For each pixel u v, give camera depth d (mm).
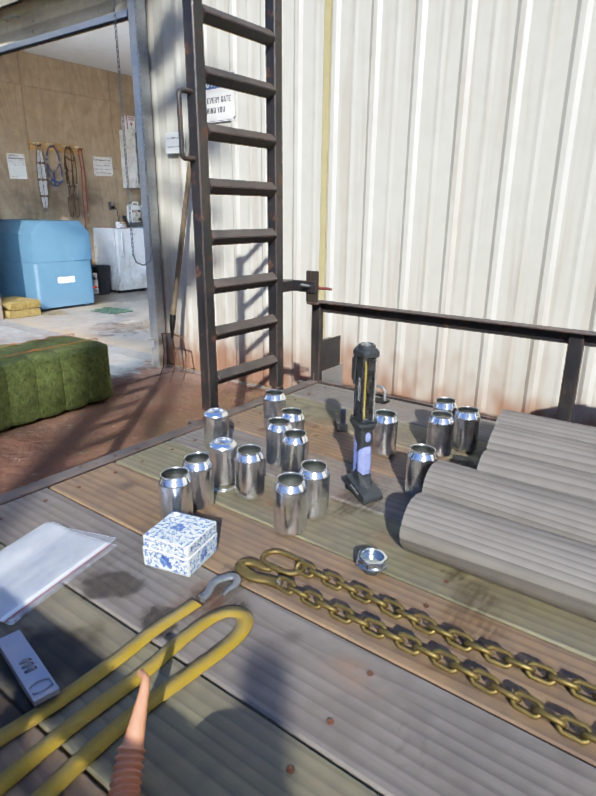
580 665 828
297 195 3203
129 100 7923
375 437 1506
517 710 748
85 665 818
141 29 3516
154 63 3617
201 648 851
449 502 1063
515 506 1083
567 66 2310
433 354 2950
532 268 2566
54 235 6247
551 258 2500
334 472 1428
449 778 661
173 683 783
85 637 872
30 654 815
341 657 837
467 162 2626
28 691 753
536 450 1334
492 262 2652
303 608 939
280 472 1425
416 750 694
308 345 3418
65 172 7292
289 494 1107
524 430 1385
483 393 2829
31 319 5893
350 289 3154
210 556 1073
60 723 727
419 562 1065
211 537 1067
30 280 6254
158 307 4020
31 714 734
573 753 696
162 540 1014
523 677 805
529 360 2664
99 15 3697
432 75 2629
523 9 2344
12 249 6324
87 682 784
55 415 3187
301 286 1990
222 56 3298
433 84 2635
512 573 941
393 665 823
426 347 2964
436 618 920
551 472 1190
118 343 4883
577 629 899
